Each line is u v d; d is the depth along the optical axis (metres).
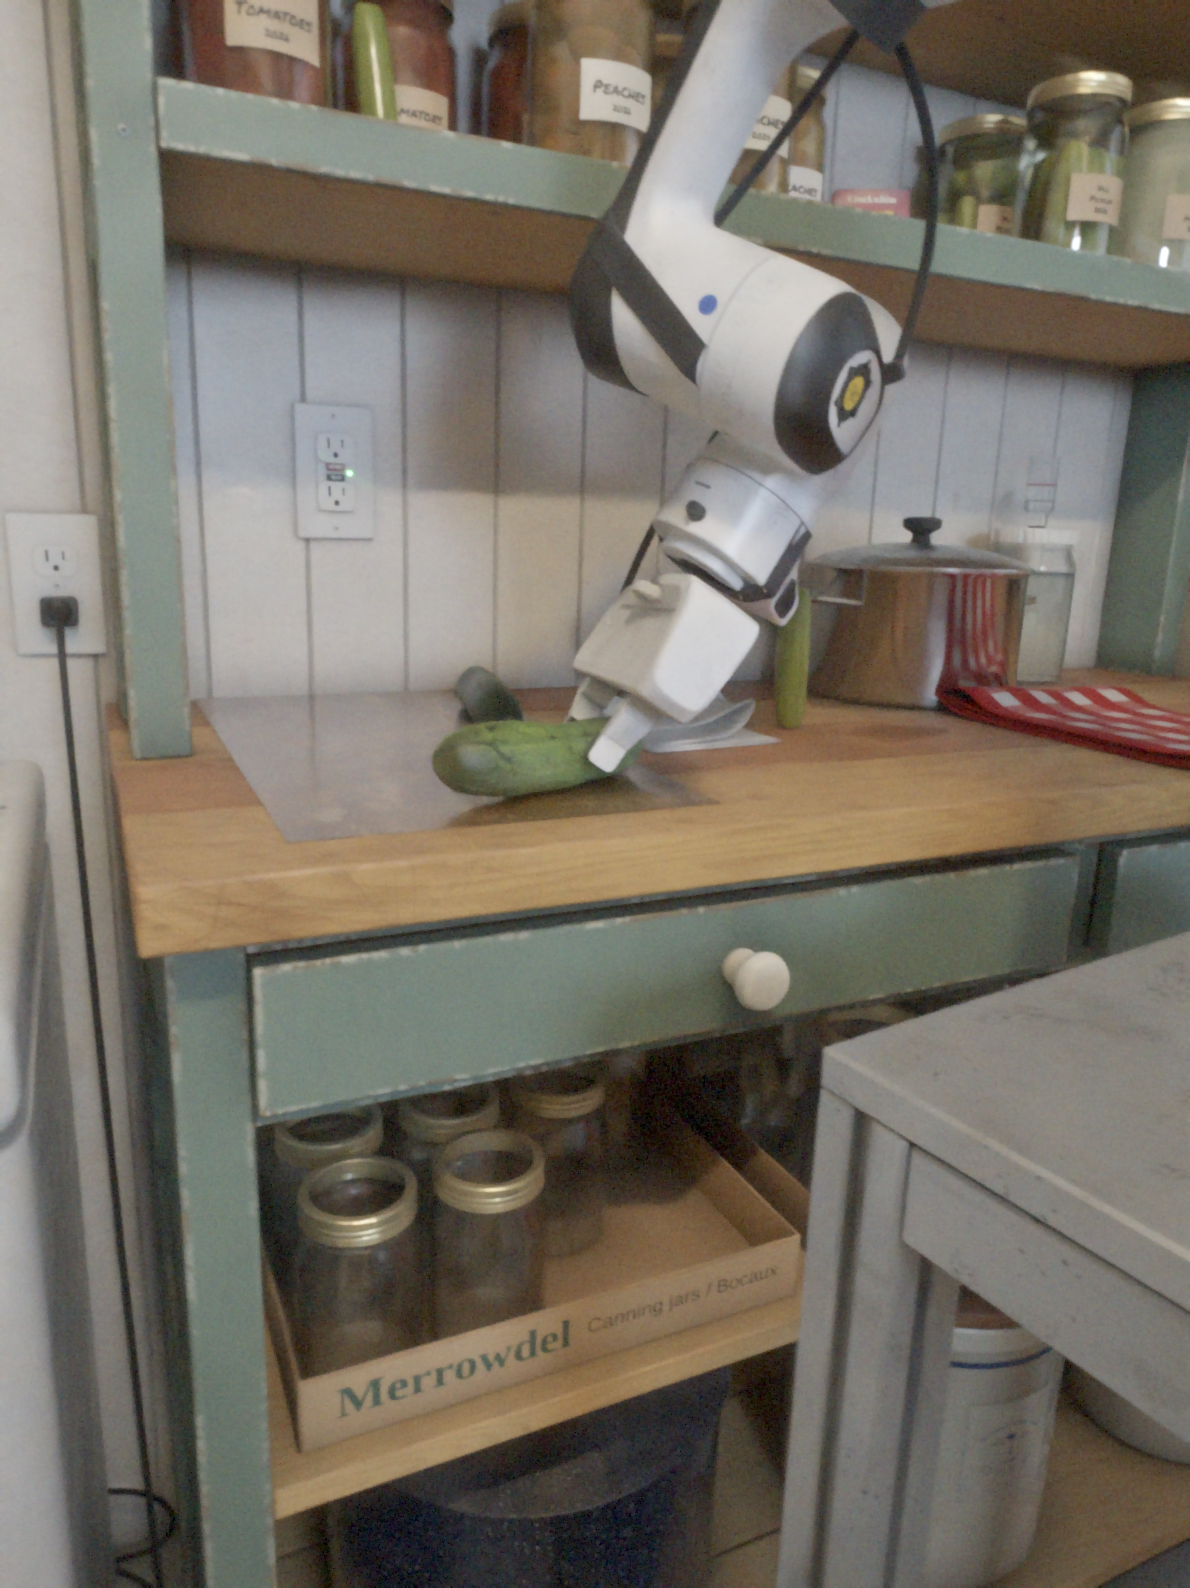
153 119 0.641
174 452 0.687
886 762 0.787
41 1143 0.524
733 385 0.575
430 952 0.555
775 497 0.646
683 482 0.670
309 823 0.581
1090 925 0.852
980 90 1.142
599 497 1.082
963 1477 0.958
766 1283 0.773
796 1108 1.040
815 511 0.672
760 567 0.656
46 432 0.869
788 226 0.821
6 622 0.887
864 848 0.649
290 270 0.917
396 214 0.764
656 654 0.597
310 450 0.951
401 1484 0.788
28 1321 0.468
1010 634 1.038
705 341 0.574
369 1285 0.781
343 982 0.538
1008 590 1.020
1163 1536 1.056
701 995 0.635
